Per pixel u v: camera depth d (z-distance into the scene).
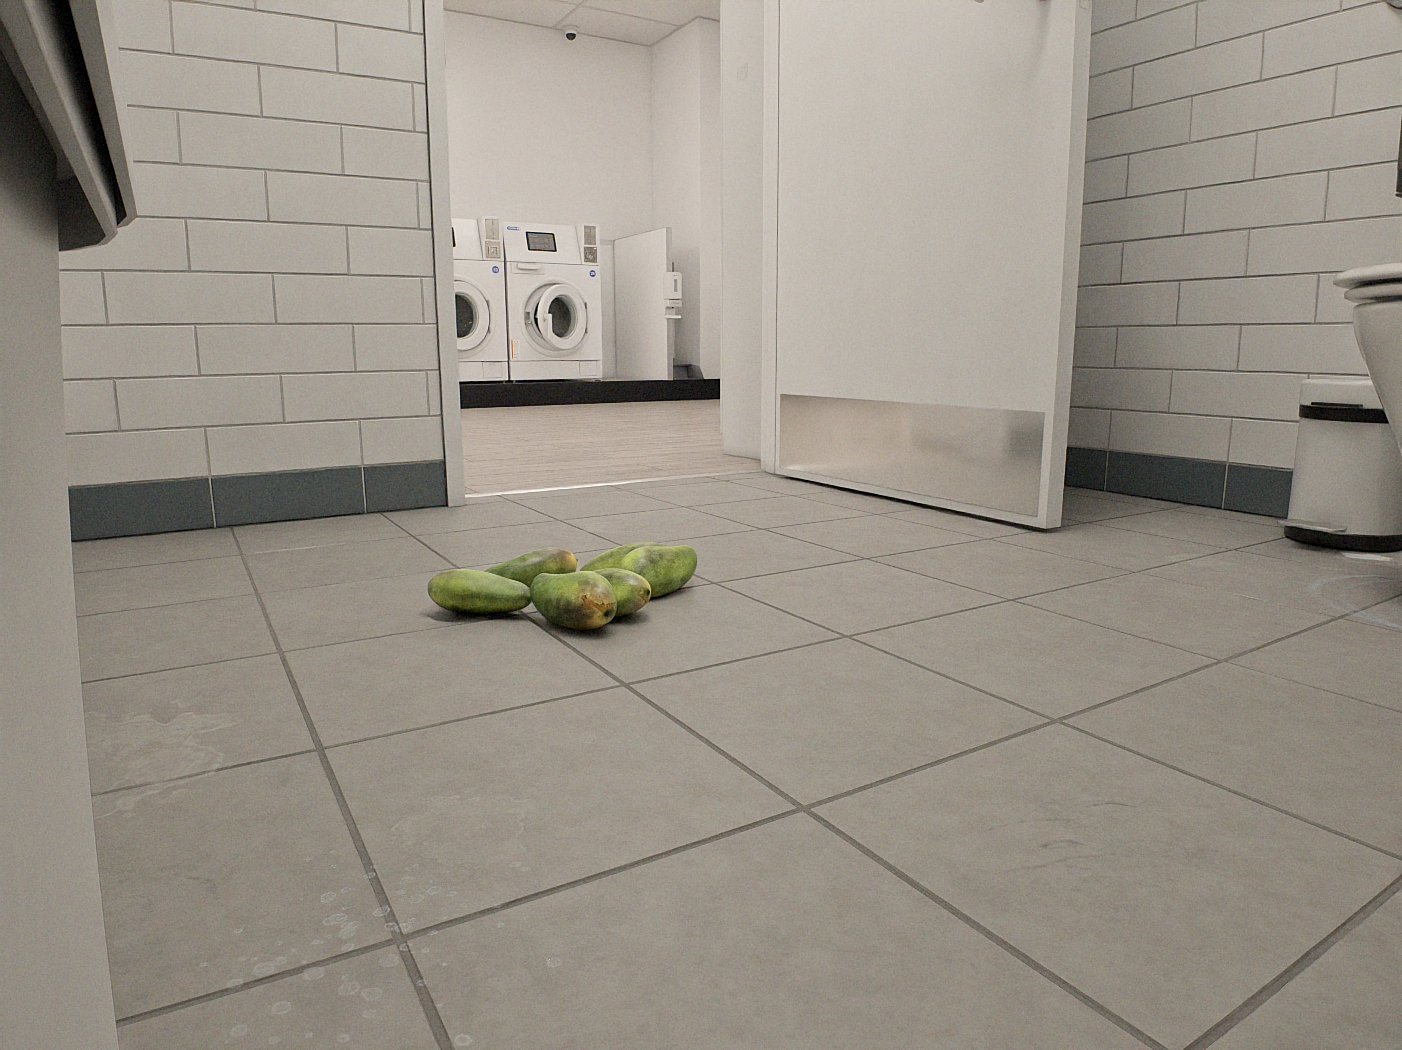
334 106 1.727
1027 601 1.208
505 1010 0.452
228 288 1.687
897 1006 0.453
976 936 0.508
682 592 1.264
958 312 1.790
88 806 0.229
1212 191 1.851
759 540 1.614
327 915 0.529
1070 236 1.555
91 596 1.244
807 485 2.284
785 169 2.249
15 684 0.138
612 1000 0.460
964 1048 0.423
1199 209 1.880
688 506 1.979
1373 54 1.552
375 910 0.535
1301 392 1.569
